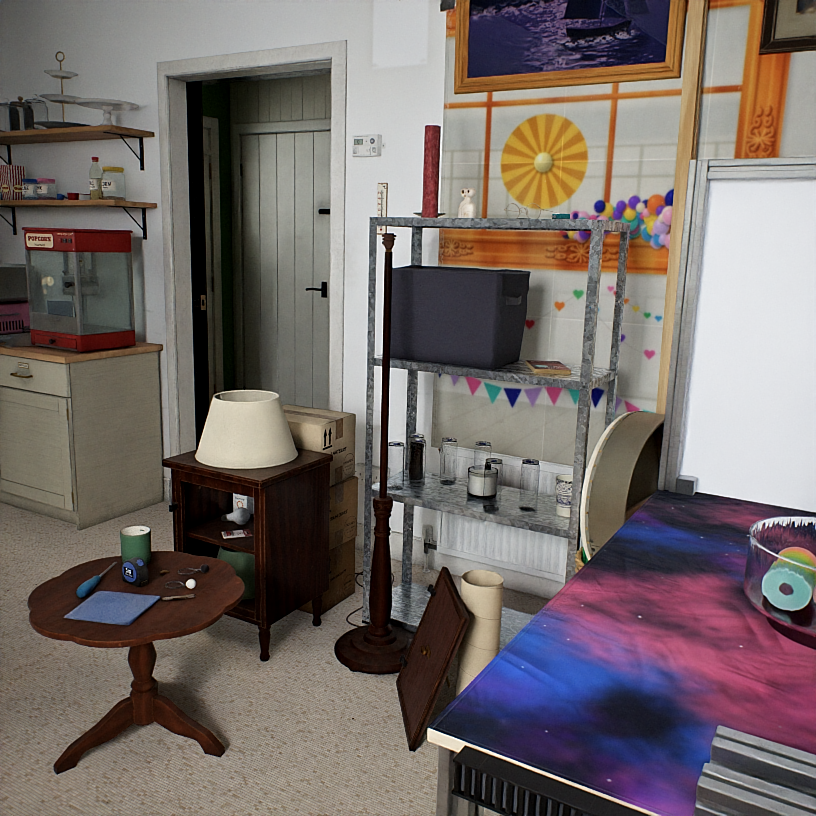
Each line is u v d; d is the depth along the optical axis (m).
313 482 2.598
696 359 1.801
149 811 1.857
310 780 1.979
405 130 3.032
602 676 1.042
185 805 1.880
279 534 2.474
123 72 3.712
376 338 3.252
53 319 3.522
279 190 5.278
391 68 3.019
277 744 2.116
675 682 1.033
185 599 2.014
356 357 3.317
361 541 3.442
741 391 1.763
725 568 1.408
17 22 4.019
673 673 1.055
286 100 5.135
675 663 1.080
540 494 2.684
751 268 1.712
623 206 2.672
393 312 2.559
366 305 3.250
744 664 1.083
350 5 3.062
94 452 3.605
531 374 2.354
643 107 2.589
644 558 1.443
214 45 3.421
